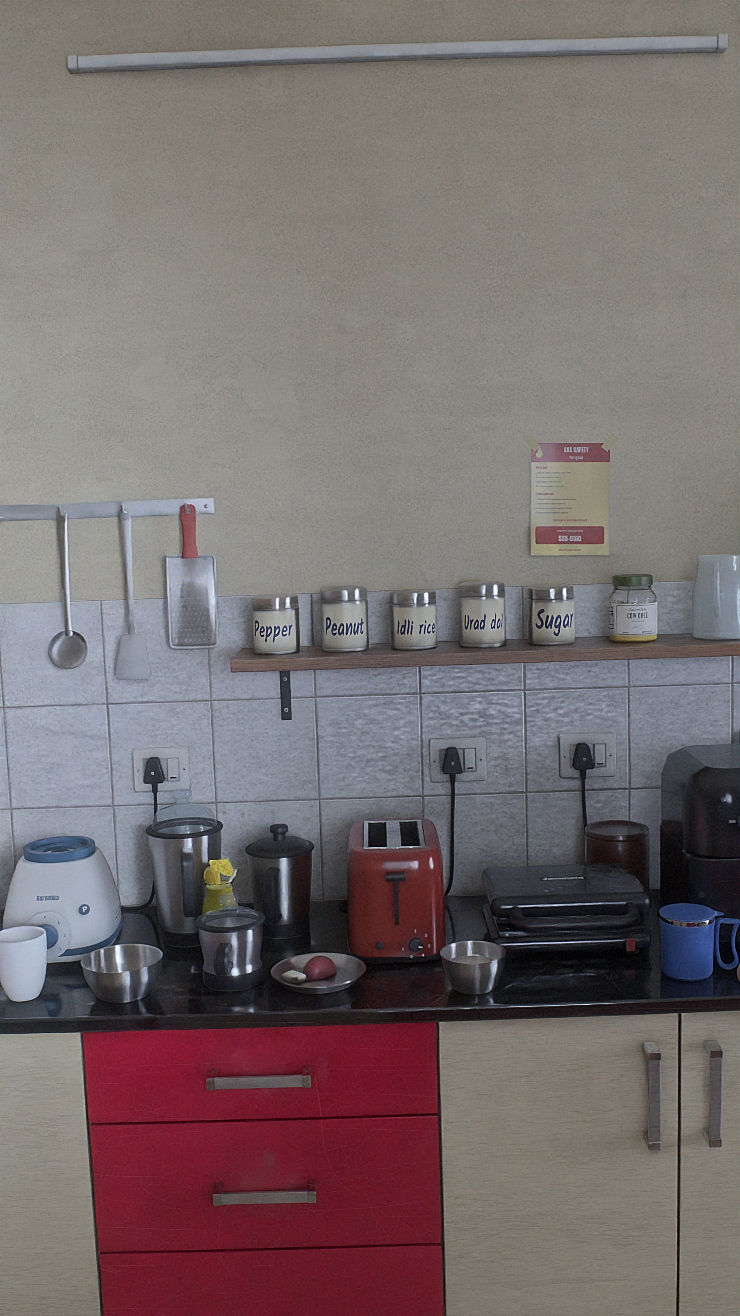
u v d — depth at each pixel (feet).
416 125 7.402
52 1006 6.319
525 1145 6.321
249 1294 6.418
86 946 6.859
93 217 7.462
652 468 7.645
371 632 7.746
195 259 7.493
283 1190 6.349
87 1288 6.413
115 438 7.618
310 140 7.411
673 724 7.817
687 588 7.716
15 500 7.662
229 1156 6.326
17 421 7.605
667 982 6.370
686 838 6.778
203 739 7.824
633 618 7.268
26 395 7.586
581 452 7.630
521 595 7.720
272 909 7.028
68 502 7.664
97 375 7.573
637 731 7.822
